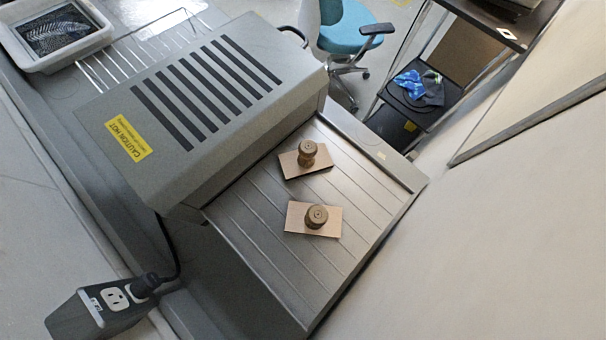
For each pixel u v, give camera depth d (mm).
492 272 203
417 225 440
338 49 1248
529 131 348
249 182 437
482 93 959
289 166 439
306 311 362
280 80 397
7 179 314
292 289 373
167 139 339
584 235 159
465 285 218
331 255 397
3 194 290
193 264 467
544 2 751
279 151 467
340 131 485
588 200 177
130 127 341
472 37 1107
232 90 381
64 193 396
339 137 490
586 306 127
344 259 397
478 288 203
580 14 553
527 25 692
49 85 605
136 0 756
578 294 135
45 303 231
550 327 134
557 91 339
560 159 241
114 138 333
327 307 456
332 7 1026
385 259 442
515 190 266
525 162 293
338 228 400
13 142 386
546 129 311
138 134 338
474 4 711
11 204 288
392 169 585
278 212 419
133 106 356
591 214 166
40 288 239
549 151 268
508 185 286
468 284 216
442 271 265
